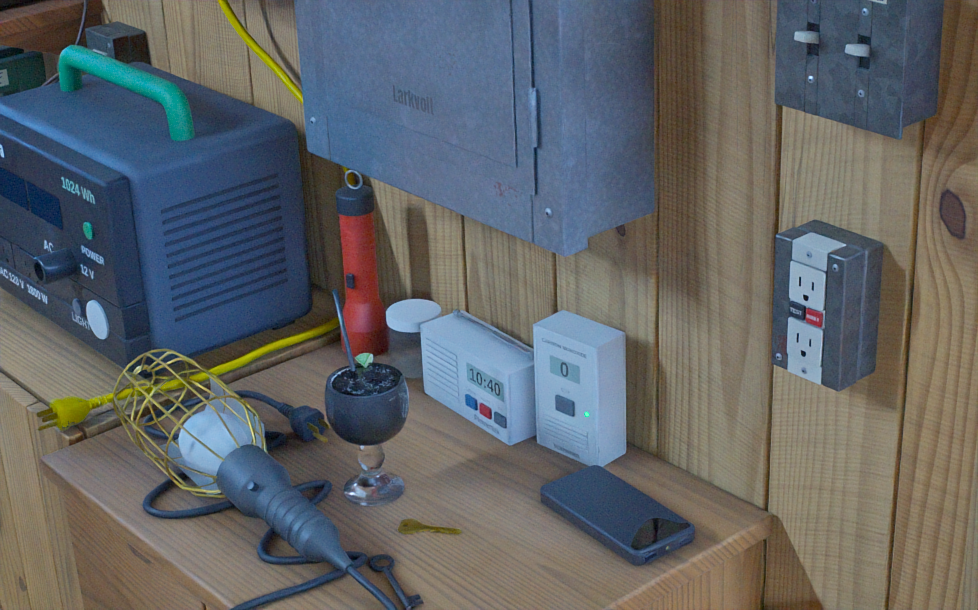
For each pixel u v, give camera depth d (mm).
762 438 1484
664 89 1441
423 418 1675
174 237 1721
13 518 1878
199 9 1990
